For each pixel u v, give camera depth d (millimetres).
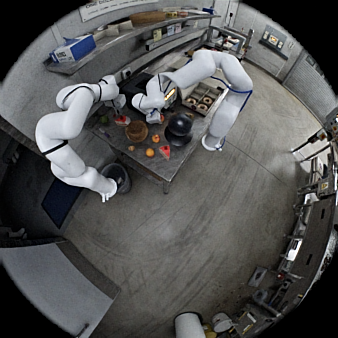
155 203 1693
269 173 1801
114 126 963
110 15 408
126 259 1488
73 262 1197
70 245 1447
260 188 1737
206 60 352
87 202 1684
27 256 658
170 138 895
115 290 1256
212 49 1319
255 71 2633
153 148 910
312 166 1538
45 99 520
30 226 1524
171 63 1209
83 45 316
